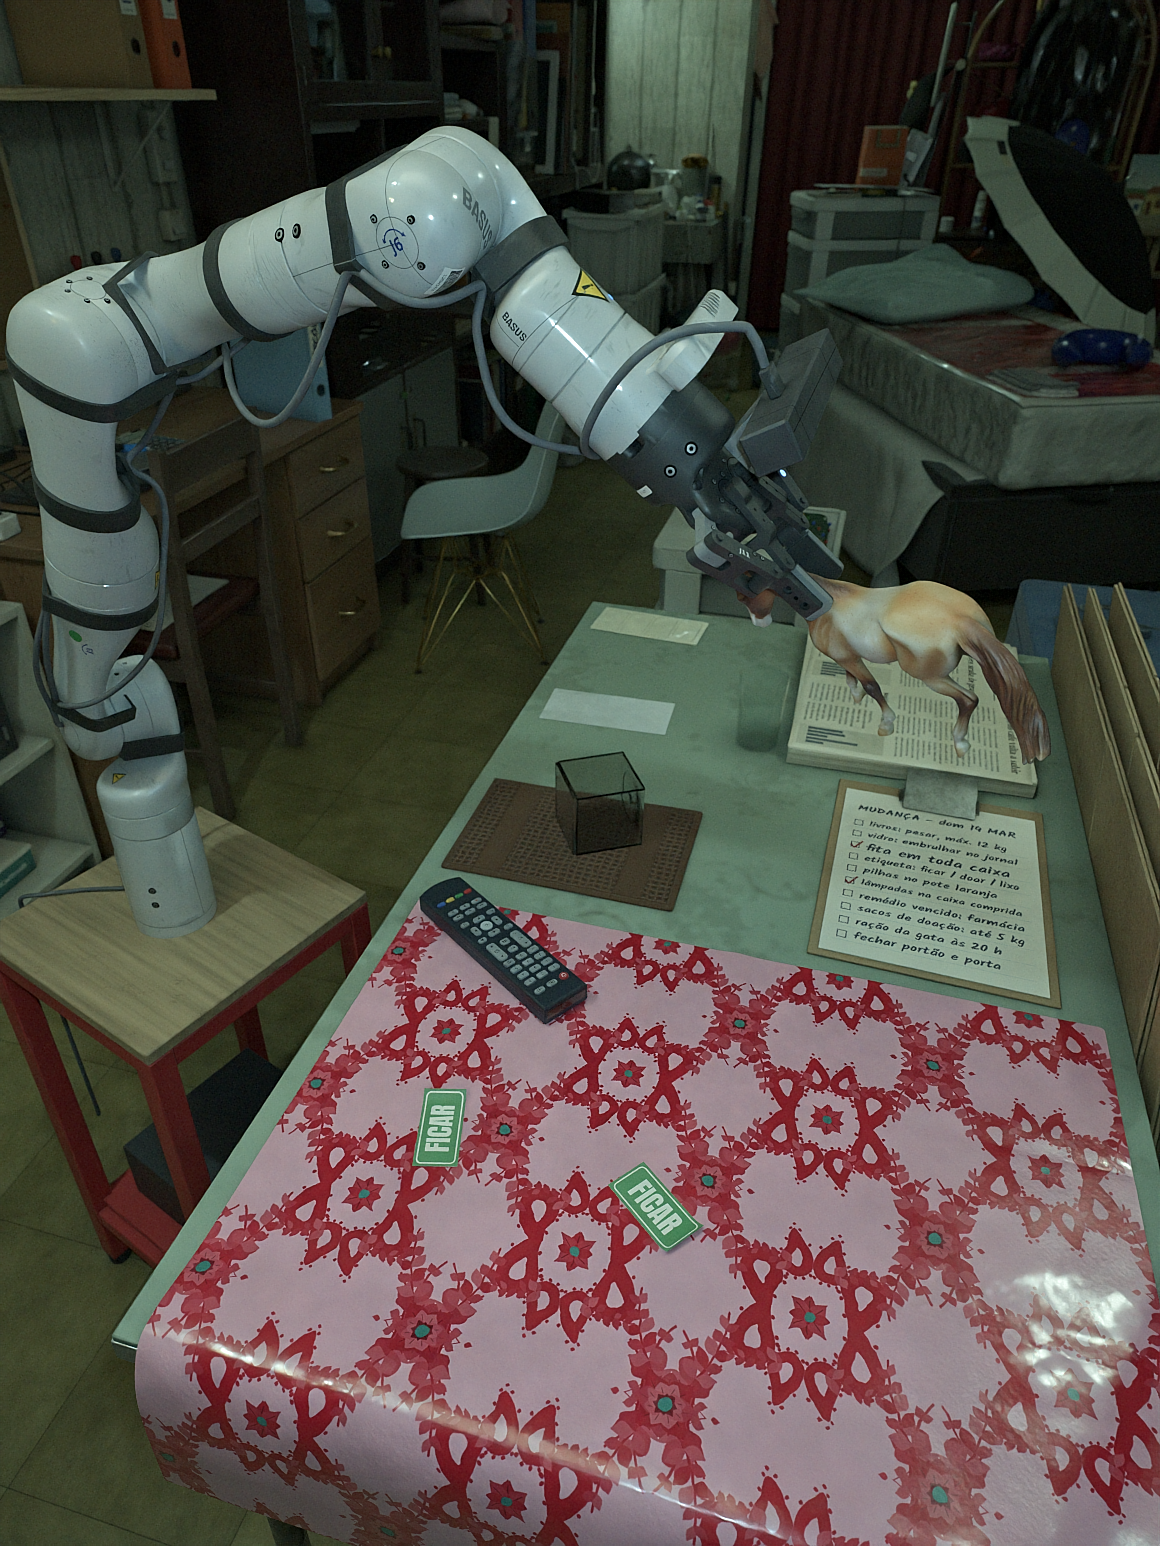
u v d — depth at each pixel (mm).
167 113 2816
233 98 2769
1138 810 1016
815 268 4769
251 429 2305
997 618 3489
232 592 2471
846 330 4115
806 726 1321
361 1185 788
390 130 3591
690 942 1017
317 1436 662
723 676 1479
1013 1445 645
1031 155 4229
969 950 1006
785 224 7104
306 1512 714
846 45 6494
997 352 3656
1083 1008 950
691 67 5906
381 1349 682
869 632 659
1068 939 1027
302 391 665
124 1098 1807
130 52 2262
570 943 1011
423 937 1016
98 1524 1283
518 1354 683
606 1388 666
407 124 3567
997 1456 640
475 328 617
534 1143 820
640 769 1274
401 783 2628
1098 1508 618
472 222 581
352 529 2834
